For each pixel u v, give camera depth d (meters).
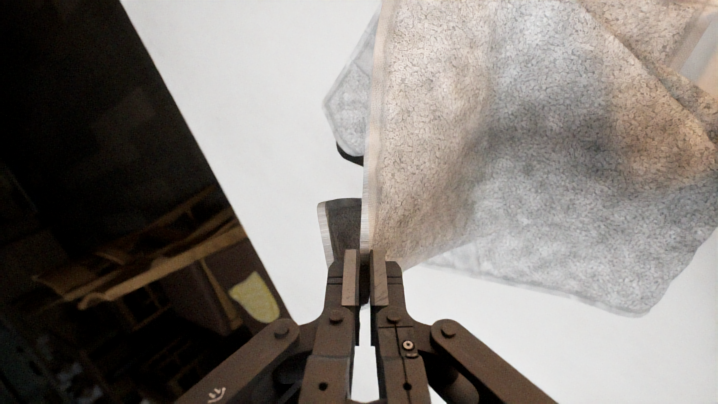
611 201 0.231
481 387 0.119
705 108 0.204
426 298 0.407
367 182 0.177
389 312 0.140
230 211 1.622
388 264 0.173
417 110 0.194
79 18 2.004
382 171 0.182
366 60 0.310
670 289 0.264
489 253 0.330
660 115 0.199
